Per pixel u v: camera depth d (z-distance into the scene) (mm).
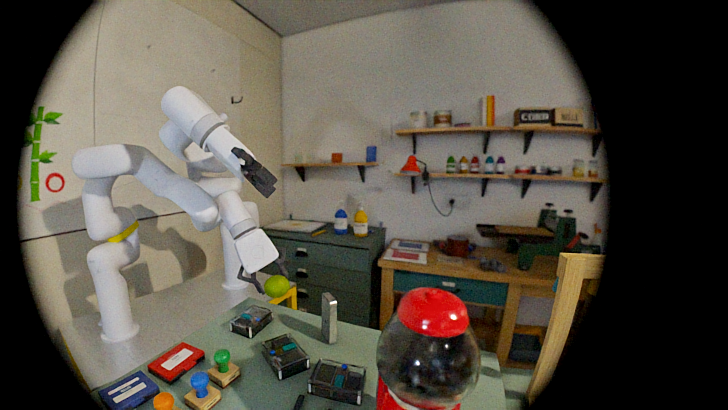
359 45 2004
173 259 1446
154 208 1323
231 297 1079
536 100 1526
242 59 1867
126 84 1136
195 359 547
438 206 1891
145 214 1278
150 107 1263
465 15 1643
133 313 914
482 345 1474
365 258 1589
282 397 471
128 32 1104
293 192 2427
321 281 1744
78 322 807
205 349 606
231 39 1738
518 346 1431
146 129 1254
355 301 1650
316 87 2208
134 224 826
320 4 1799
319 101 2210
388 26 1888
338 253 1665
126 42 1104
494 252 1636
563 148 1485
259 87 2071
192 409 428
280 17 1968
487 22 1587
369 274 1626
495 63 1609
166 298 1049
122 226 778
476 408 413
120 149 617
